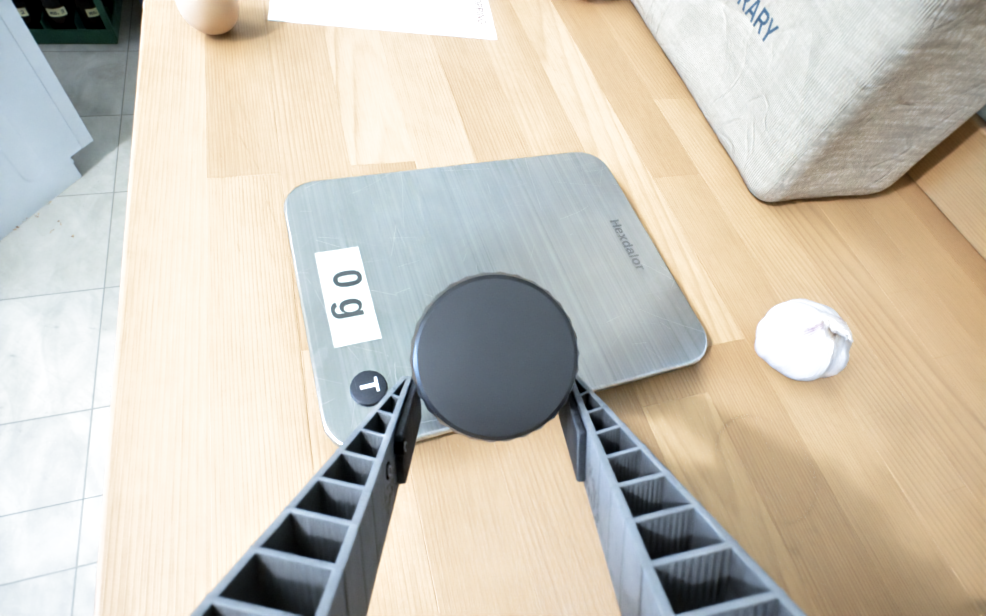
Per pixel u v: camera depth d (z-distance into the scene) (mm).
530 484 258
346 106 379
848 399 318
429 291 286
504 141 388
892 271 386
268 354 270
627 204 349
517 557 240
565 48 468
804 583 256
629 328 296
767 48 368
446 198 324
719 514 266
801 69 337
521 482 258
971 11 273
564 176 353
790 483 282
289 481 240
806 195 395
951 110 345
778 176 369
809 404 311
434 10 463
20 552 940
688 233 370
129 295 275
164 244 294
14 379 1092
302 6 433
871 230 407
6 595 905
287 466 243
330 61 403
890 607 256
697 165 412
